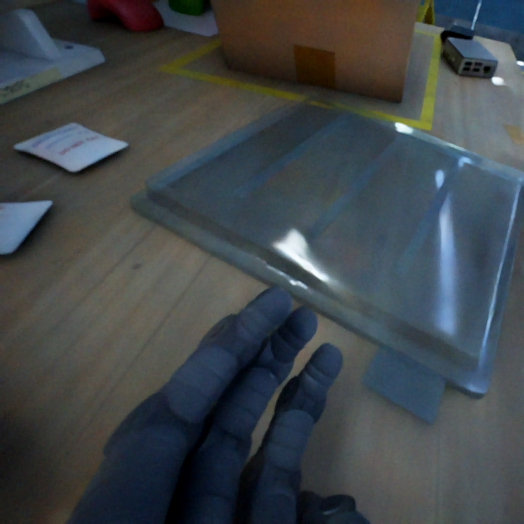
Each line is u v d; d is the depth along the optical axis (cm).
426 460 13.4
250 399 10.0
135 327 15.0
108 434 12.2
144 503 6.0
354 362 15.7
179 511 7.1
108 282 16.3
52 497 10.8
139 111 27.0
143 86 29.9
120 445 7.0
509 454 14.1
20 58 27.2
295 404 10.9
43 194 19.4
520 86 48.8
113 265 17.0
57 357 13.7
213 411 9.6
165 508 6.4
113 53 33.3
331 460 12.9
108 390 13.2
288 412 10.8
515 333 18.5
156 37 38.0
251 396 10.0
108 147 22.3
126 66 31.9
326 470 12.6
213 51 38.0
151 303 16.0
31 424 12.0
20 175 20.1
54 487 11.0
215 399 8.9
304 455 12.8
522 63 321.2
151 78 31.2
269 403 13.9
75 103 26.2
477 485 13.2
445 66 49.2
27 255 16.6
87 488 6.4
